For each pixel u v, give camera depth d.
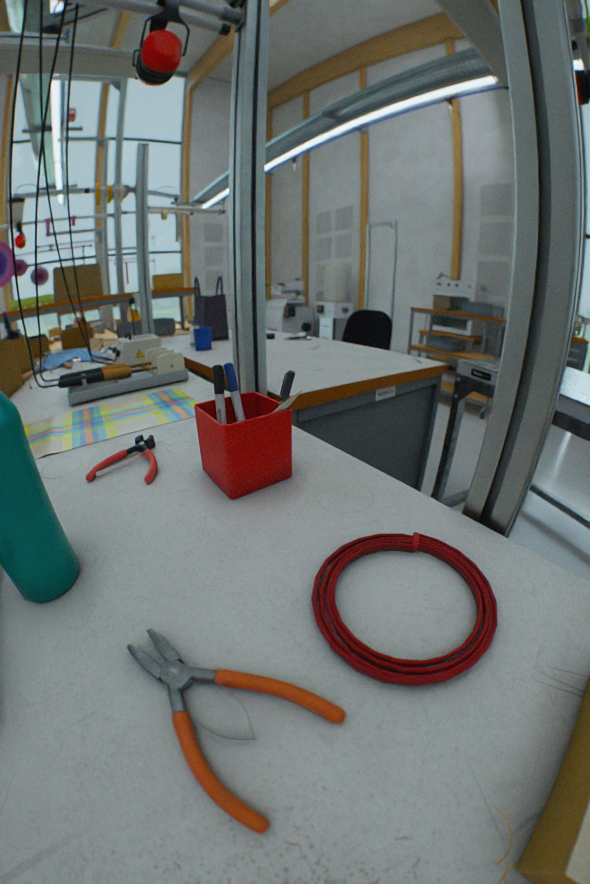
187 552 0.282
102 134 4.092
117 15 2.069
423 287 4.726
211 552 0.284
